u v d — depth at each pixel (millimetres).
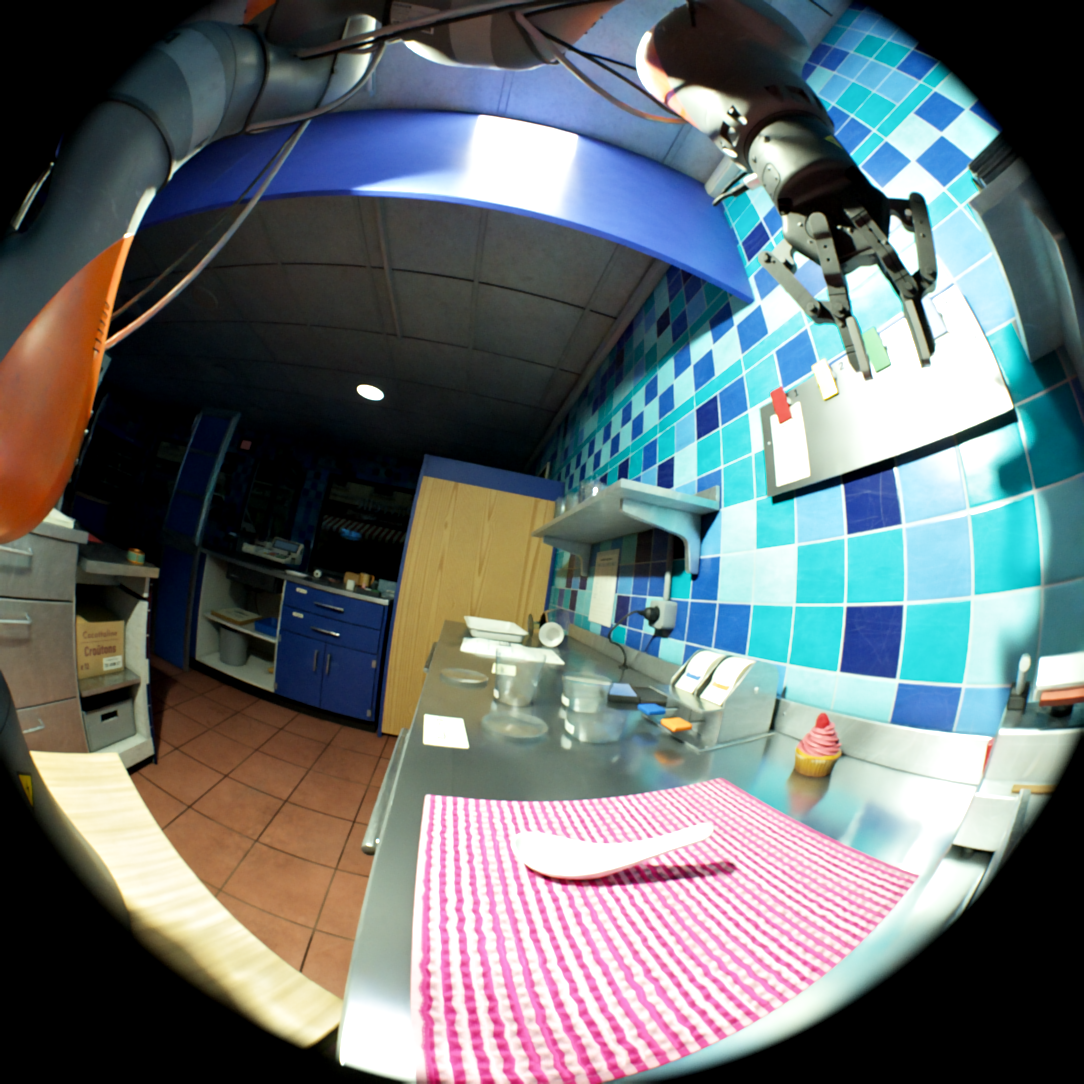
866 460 371
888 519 337
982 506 183
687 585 822
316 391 2905
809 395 497
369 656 1743
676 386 1054
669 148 744
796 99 75
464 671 700
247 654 1895
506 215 1155
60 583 306
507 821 214
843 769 239
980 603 165
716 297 854
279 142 523
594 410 1927
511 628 1410
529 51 119
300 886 437
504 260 1407
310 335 2045
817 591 446
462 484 2116
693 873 140
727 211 775
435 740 352
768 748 355
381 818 256
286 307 1731
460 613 1948
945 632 207
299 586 1733
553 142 700
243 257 1249
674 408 1050
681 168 809
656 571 986
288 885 417
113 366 2144
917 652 240
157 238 864
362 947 58
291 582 1731
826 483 467
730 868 136
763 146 114
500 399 2759
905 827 87
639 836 197
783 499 565
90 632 442
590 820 224
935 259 71
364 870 625
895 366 312
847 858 94
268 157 500
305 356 2313
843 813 157
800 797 213
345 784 1099
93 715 339
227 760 864
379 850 147
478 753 342
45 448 52
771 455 587
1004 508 149
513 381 2464
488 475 2163
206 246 1084
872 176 255
